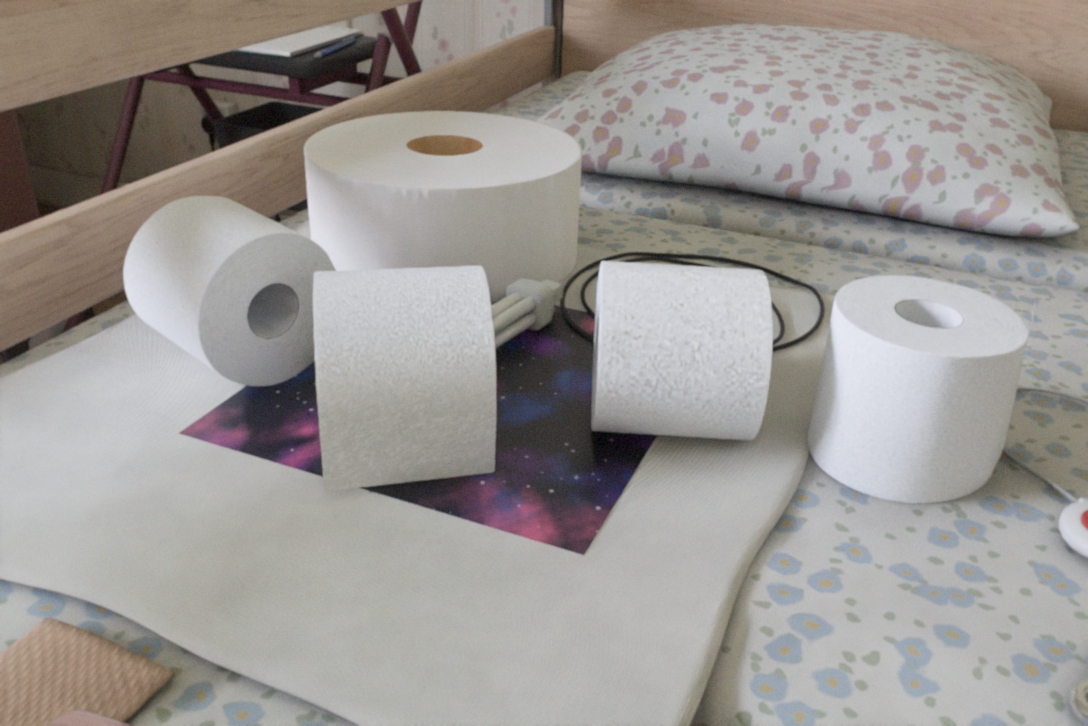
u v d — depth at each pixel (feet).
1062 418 2.255
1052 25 4.512
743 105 3.419
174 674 1.507
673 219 3.487
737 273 2.000
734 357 1.896
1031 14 4.527
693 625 1.605
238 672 1.494
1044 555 1.820
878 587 1.717
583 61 5.476
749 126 3.376
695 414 1.946
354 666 1.506
